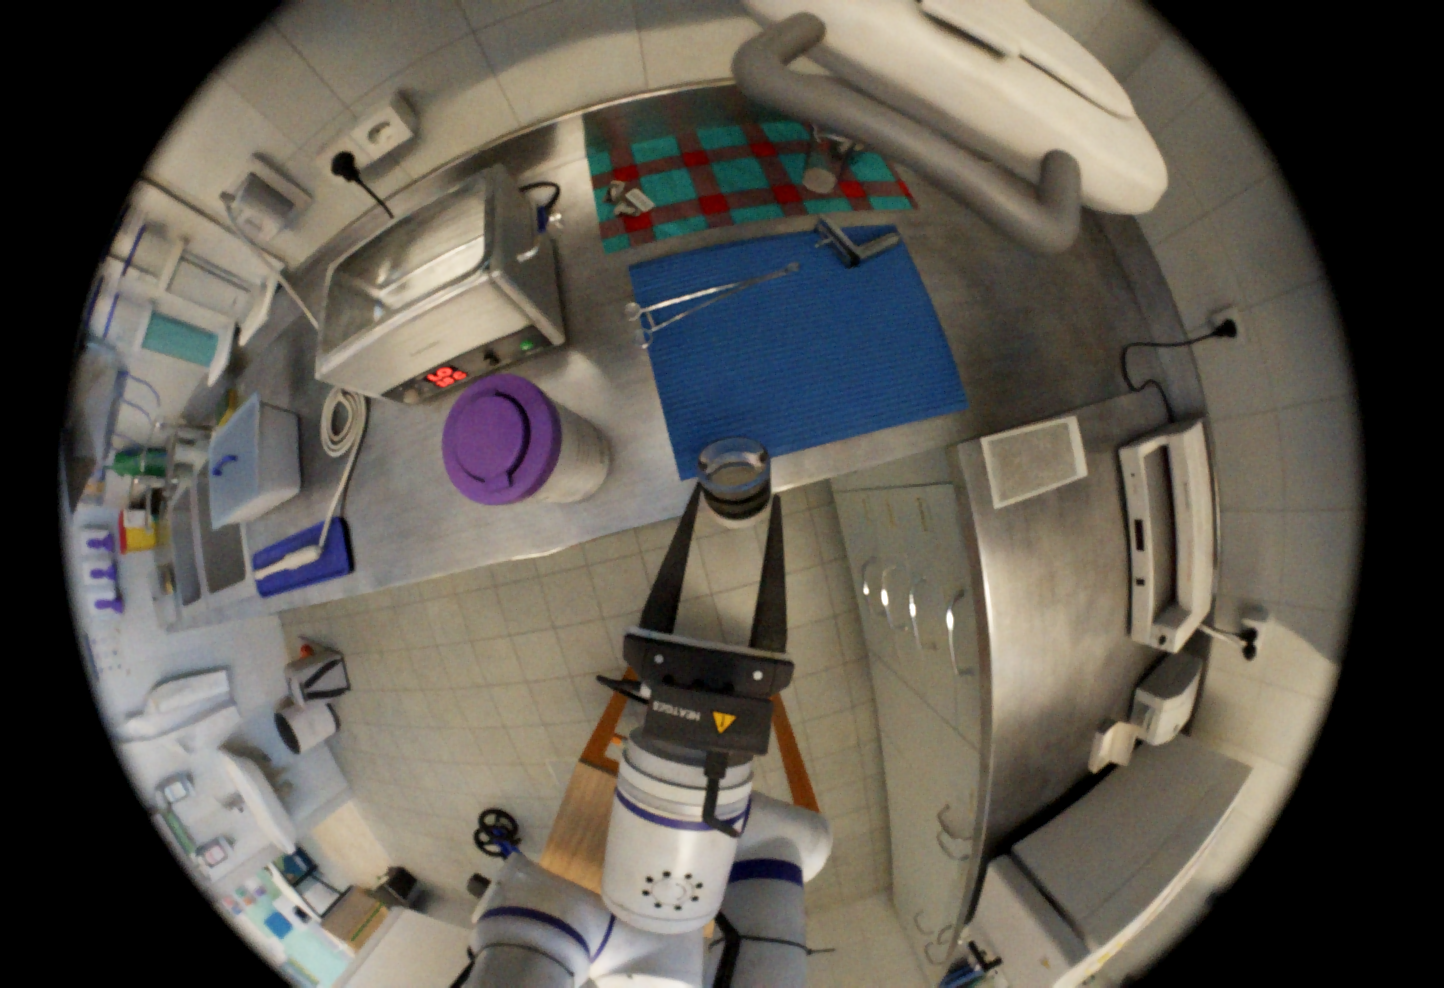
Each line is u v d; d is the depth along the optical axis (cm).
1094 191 5.8
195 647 63.3
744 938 18.0
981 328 47.8
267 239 24.7
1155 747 37.7
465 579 136.0
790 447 46.9
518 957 17.5
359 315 34.7
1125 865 18.1
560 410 32.6
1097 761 42.3
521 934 21.7
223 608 46.1
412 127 27.5
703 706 19.0
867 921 111.7
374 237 28.8
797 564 136.1
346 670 134.1
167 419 28.6
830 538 136.4
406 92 23.0
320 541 44.3
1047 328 47.9
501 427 27.7
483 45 22.0
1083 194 6.2
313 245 37.6
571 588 135.9
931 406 47.1
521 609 135.6
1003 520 46.8
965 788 59.4
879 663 111.5
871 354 47.3
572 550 136.4
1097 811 35.6
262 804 49.5
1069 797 44.6
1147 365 47.8
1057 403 47.4
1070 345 47.8
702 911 18.1
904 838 101.3
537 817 131.9
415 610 135.5
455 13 14.6
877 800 132.1
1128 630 46.0
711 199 48.4
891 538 86.0
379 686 134.0
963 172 5.2
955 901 55.4
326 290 28.4
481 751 133.2
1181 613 35.1
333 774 124.2
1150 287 42.9
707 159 48.7
